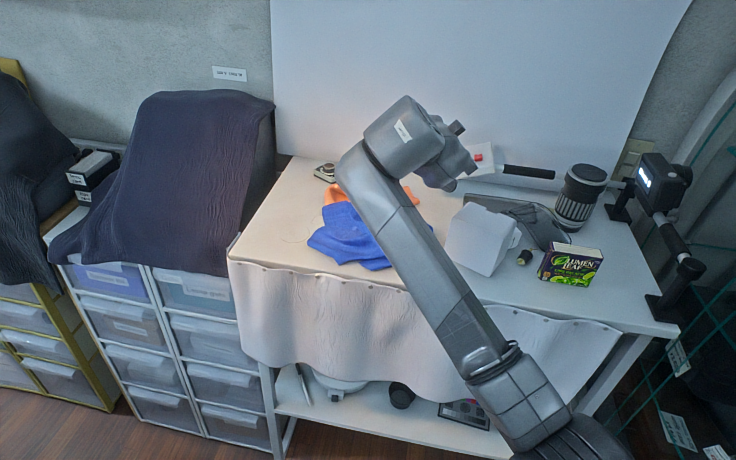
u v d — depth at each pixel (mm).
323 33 921
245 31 976
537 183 1012
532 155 978
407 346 859
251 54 1007
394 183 540
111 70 1103
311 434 1604
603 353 733
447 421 1151
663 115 905
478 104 940
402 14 872
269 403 1138
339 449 1565
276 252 797
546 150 966
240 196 931
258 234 836
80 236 992
